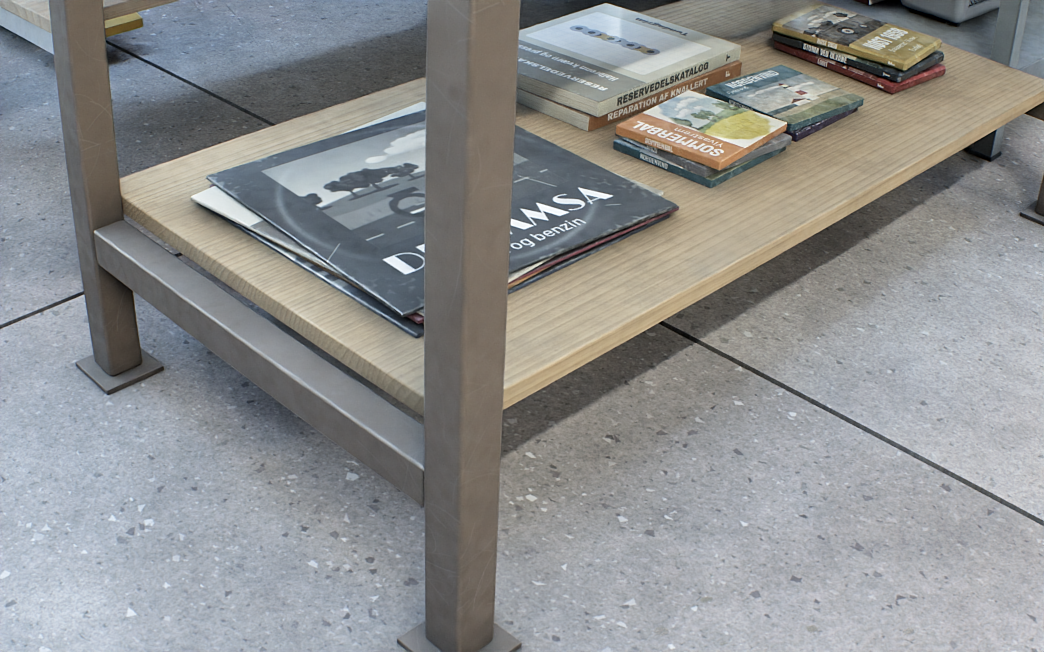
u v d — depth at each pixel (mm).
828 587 1054
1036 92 1554
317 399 965
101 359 1263
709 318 1420
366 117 1360
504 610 1021
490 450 870
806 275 1514
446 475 870
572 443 1216
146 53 2081
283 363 995
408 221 1116
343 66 2041
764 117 1333
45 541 1055
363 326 1005
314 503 1124
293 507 1117
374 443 927
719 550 1092
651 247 1136
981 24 1987
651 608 1028
